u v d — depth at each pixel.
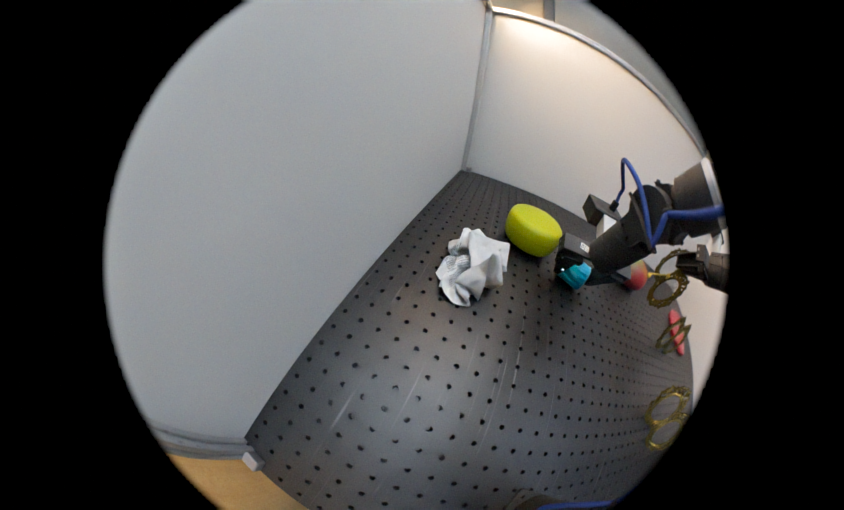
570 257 0.211
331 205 0.155
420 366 0.186
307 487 0.071
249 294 0.100
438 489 0.091
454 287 0.253
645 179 0.264
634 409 0.093
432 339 0.209
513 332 0.219
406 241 0.323
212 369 0.068
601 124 0.277
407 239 0.327
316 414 0.135
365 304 0.234
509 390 0.167
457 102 0.325
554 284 0.282
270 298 0.121
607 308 0.247
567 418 0.133
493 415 0.148
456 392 0.168
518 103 0.391
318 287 0.179
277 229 0.110
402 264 0.286
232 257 0.081
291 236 0.125
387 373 0.178
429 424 0.143
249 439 0.087
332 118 0.108
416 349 0.211
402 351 0.197
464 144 0.540
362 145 0.155
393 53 0.110
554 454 0.100
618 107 0.191
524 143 0.474
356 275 0.246
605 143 0.309
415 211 0.366
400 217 0.310
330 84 0.086
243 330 0.099
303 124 0.090
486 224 0.385
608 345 0.193
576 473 0.065
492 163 0.575
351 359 0.184
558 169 0.468
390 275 0.270
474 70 0.325
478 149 0.563
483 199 0.471
